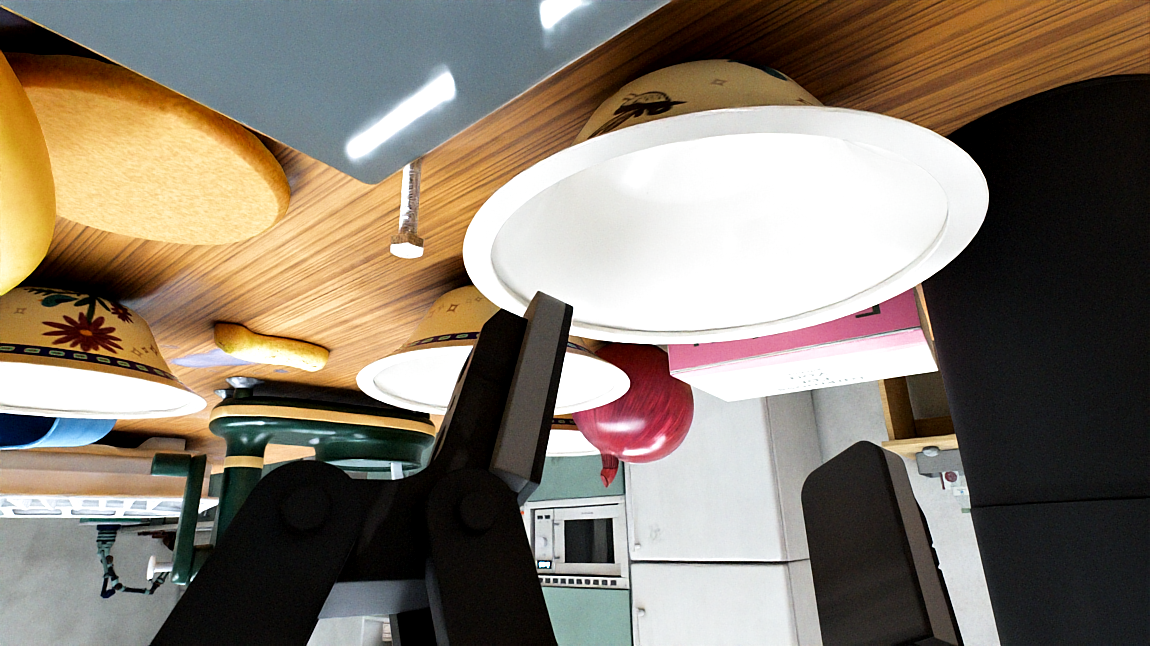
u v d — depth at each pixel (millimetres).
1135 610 137
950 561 2122
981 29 152
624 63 160
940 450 1980
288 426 456
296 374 448
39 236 128
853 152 144
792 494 2089
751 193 195
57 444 377
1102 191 160
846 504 118
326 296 307
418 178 193
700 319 214
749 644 1891
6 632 5049
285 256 263
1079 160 164
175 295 301
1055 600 151
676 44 154
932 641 94
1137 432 144
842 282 185
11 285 133
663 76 143
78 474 611
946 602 104
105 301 279
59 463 603
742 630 1914
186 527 425
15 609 5121
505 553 70
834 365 284
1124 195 158
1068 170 165
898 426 1977
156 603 5907
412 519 73
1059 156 167
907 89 172
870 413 2399
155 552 5991
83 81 146
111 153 170
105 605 5597
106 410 334
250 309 322
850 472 120
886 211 155
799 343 262
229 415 444
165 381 271
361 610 75
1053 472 155
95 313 271
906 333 239
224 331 337
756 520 1968
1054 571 152
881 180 146
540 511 2646
